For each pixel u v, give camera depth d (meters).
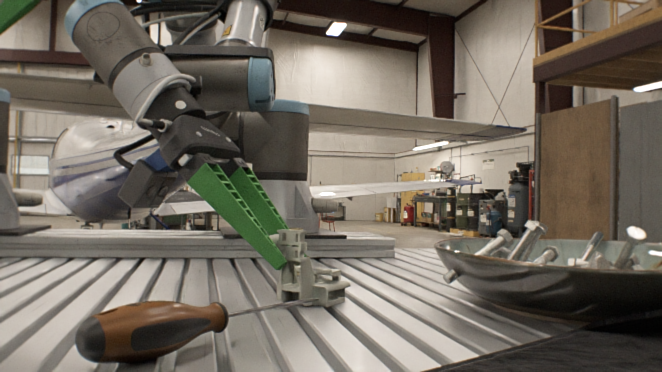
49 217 18.150
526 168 11.737
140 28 0.567
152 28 19.661
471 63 17.170
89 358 0.297
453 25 18.044
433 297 0.556
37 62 18.727
